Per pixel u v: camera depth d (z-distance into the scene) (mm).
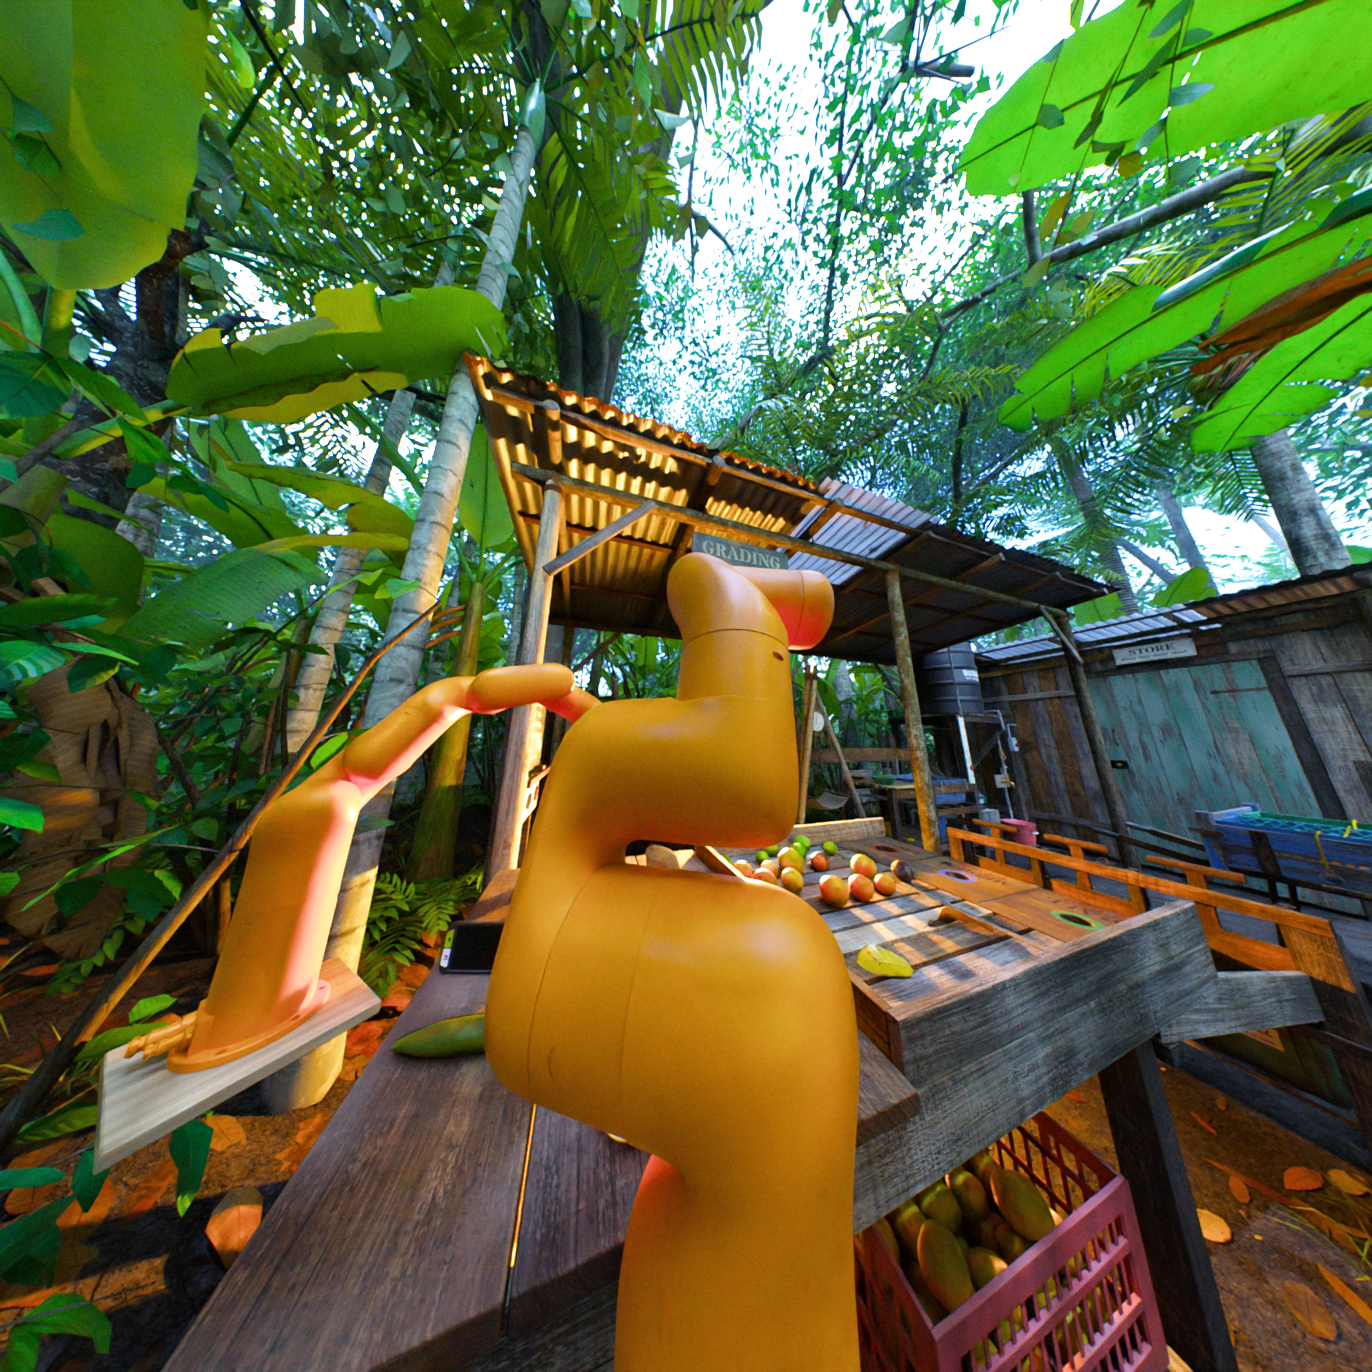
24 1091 421
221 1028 368
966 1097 392
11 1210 592
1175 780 2863
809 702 2836
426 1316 211
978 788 4285
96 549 1306
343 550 2178
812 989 115
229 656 2660
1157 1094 526
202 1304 588
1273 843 1437
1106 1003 515
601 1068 113
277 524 2505
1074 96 1186
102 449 1463
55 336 860
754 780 154
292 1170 770
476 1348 209
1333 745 2269
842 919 733
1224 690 2675
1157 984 572
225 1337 203
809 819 3855
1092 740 2475
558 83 2129
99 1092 335
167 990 1041
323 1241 242
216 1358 196
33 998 988
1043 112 1035
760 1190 94
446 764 1993
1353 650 2234
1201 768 2747
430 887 1685
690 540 1958
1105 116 1207
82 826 761
